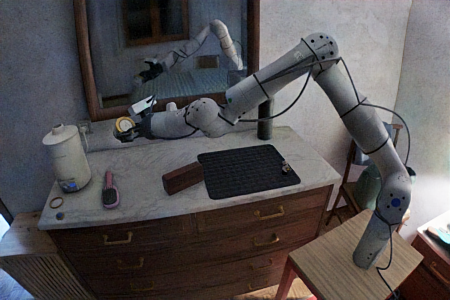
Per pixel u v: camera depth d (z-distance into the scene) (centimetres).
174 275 101.6
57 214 74.3
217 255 101.2
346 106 55.0
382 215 56.7
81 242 80.3
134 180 94.3
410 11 114.6
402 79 137.4
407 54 126.6
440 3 99.0
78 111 104.0
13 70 83.6
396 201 52.0
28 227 103.7
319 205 101.4
